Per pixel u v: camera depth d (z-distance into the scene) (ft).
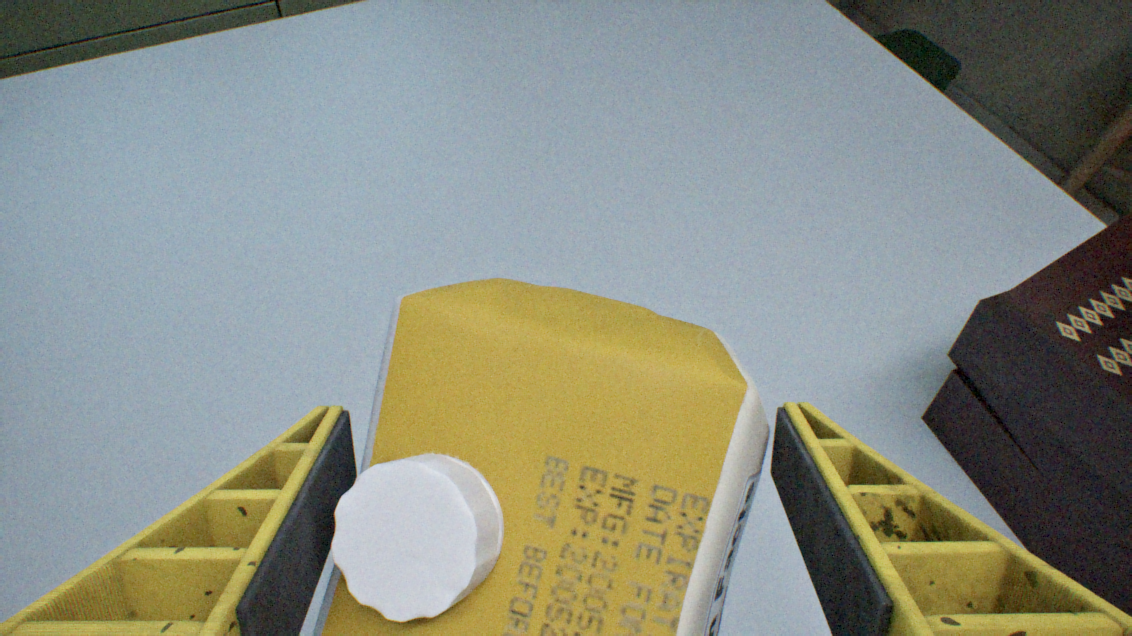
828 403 1.718
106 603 0.305
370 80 2.398
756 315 1.866
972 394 1.539
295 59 2.457
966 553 0.308
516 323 0.386
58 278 1.885
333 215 2.038
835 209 2.097
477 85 2.395
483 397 0.384
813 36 2.606
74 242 1.959
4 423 1.638
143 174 2.117
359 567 0.360
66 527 1.503
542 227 2.029
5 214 2.013
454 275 1.921
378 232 2.004
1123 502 1.276
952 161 2.230
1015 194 2.151
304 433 0.406
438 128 2.265
